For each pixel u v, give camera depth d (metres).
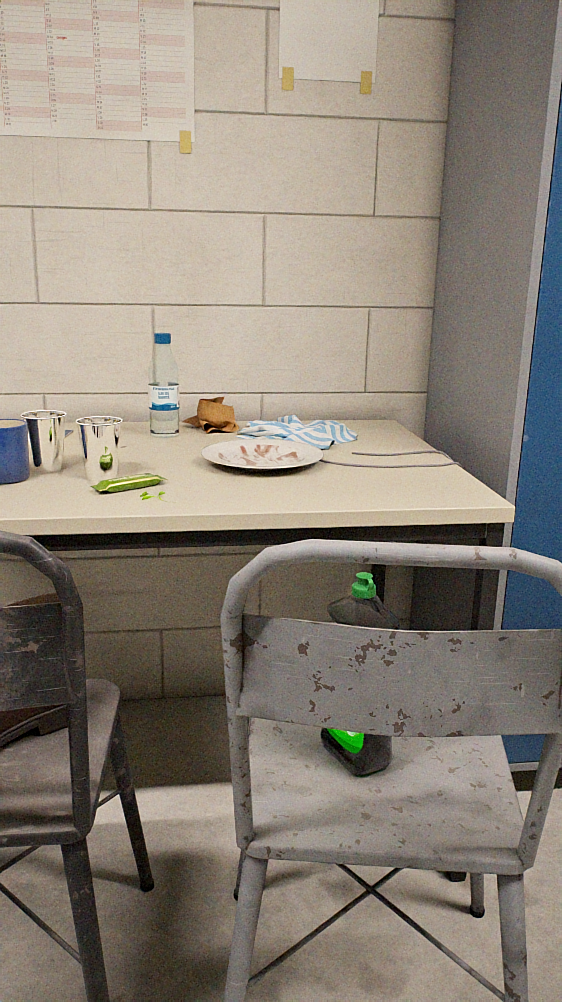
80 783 0.939
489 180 1.551
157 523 1.206
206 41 1.665
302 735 1.167
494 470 1.559
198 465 1.487
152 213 1.748
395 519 1.257
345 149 1.764
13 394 1.825
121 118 1.684
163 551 1.981
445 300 1.807
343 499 1.298
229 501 1.275
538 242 1.377
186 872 1.516
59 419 1.396
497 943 1.372
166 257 1.779
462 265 1.700
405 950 1.354
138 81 1.668
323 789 1.050
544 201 1.358
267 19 1.671
